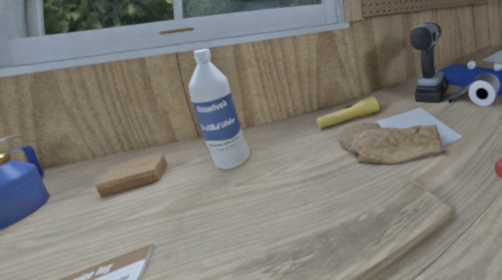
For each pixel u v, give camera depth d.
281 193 0.224
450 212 0.192
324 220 0.174
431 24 0.595
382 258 0.127
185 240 0.097
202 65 0.265
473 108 0.484
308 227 0.159
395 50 0.757
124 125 0.200
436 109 0.509
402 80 0.771
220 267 0.080
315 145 0.371
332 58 0.604
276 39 0.501
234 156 0.263
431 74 0.569
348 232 0.159
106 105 0.179
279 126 0.440
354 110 0.486
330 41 0.603
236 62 0.425
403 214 0.189
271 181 0.247
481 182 0.243
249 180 0.236
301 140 0.386
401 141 0.355
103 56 0.188
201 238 0.108
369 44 0.690
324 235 0.151
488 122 0.408
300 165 0.301
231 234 0.129
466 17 1.049
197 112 0.237
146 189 0.135
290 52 0.524
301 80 0.538
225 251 0.105
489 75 0.519
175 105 0.301
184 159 0.234
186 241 0.096
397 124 0.453
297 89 0.528
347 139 0.364
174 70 0.312
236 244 0.118
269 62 0.484
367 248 0.139
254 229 0.147
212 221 0.136
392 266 0.127
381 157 0.317
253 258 0.101
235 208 0.171
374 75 0.696
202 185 0.191
